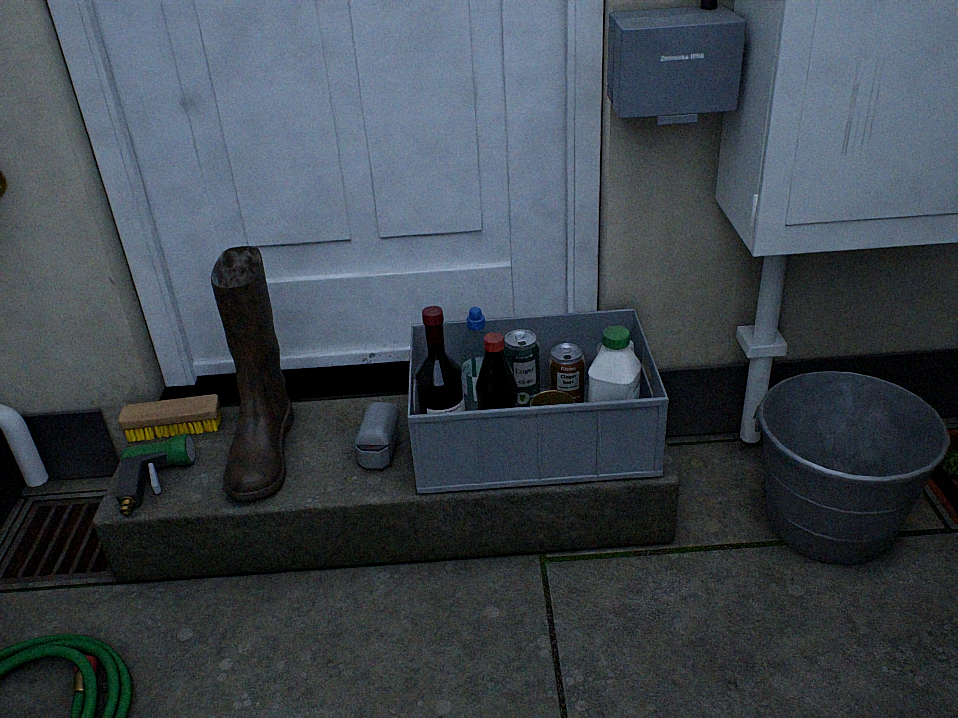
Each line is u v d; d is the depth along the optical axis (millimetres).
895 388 1494
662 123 1299
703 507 1591
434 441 1380
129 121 1473
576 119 1476
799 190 1252
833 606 1392
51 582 1523
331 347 1736
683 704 1263
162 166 1518
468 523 1466
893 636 1340
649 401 1352
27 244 1478
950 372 1705
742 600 1412
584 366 1553
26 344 1584
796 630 1358
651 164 1451
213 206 1575
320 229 1601
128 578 1500
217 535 1455
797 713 1241
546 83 1470
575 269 1632
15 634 1433
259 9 1389
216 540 1461
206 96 1468
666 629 1373
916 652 1314
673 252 1543
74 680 1319
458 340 1594
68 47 1375
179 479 1503
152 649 1393
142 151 1502
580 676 1311
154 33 1398
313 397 1678
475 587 1463
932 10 1123
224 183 1553
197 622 1434
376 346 1739
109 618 1450
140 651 1391
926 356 1681
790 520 1455
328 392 1689
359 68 1447
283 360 1733
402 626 1404
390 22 1409
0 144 1383
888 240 1305
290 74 1447
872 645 1328
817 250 1309
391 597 1455
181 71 1444
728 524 1553
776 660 1315
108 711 1277
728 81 1269
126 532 1442
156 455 1502
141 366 1621
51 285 1522
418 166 1544
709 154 1447
